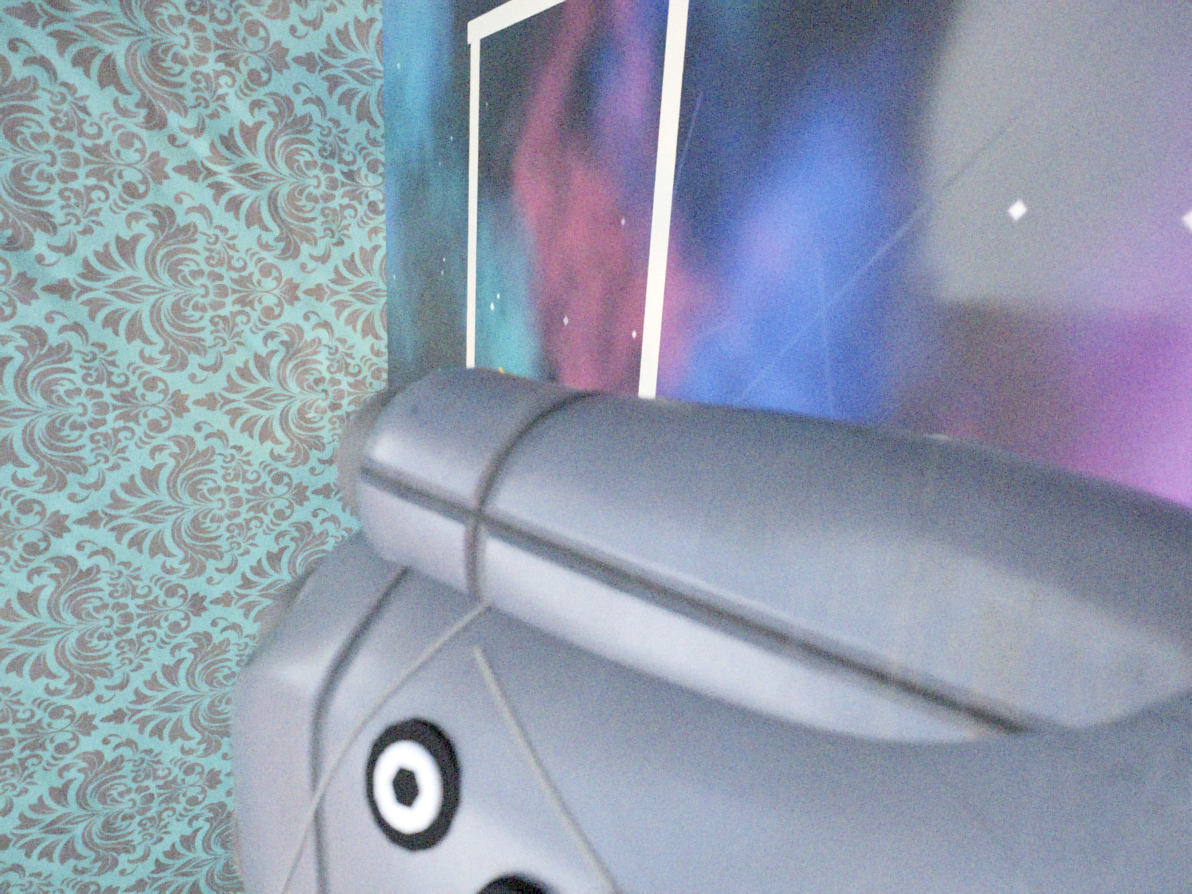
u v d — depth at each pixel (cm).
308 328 75.2
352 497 6.5
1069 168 22.7
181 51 63.9
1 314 61.8
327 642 5.8
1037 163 23.4
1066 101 22.6
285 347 74.5
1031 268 23.9
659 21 37.9
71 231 62.9
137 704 75.5
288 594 6.9
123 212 64.5
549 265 49.5
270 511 77.7
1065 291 23.1
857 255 29.3
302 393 76.5
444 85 61.0
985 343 25.4
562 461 5.1
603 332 44.8
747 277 34.4
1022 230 24.0
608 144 42.6
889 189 27.8
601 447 5.0
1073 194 22.6
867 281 29.0
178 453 71.7
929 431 27.4
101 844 77.0
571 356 48.2
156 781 78.4
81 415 66.6
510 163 52.7
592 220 44.7
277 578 79.9
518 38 50.1
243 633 79.5
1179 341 20.8
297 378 75.8
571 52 44.9
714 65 34.9
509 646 5.1
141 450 69.9
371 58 72.0
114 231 64.5
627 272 42.2
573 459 5.1
